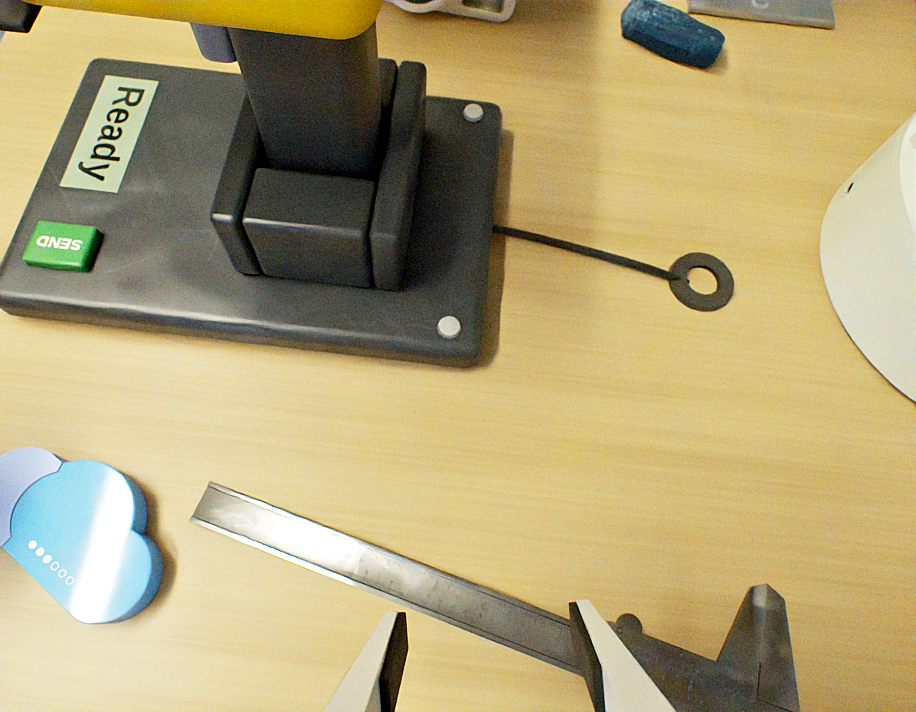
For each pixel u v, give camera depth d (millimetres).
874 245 269
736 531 258
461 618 238
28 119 323
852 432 276
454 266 277
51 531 235
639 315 294
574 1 374
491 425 271
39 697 225
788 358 289
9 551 232
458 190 293
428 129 306
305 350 280
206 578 242
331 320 265
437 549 250
